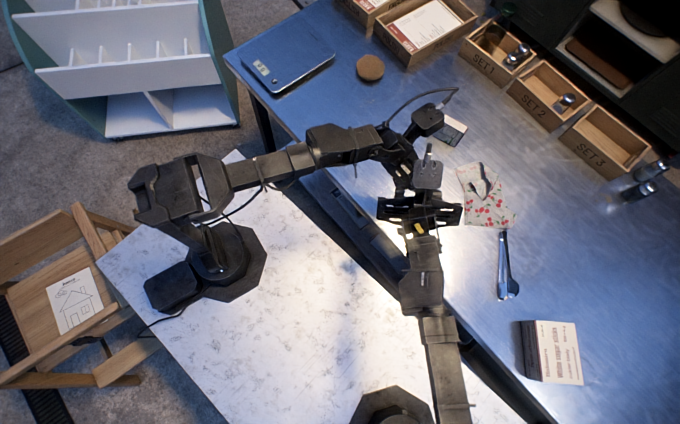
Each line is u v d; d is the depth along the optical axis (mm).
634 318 838
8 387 955
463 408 416
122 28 1420
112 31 1425
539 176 957
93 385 1266
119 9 1342
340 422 778
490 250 880
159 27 1442
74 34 1410
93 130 1959
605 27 2165
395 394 794
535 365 753
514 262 872
